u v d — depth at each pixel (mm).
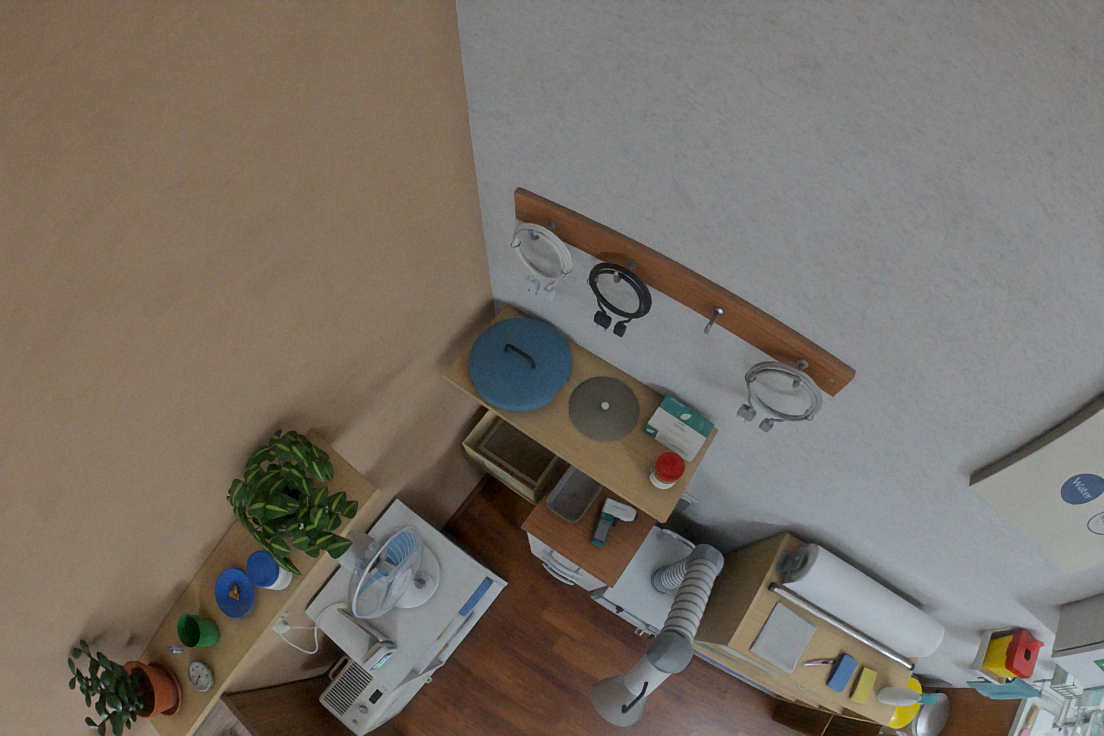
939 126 298
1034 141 214
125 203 326
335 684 1244
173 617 639
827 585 961
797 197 498
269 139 452
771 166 490
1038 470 415
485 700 1641
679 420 992
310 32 397
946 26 211
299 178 530
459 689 1662
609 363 1117
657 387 1066
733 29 376
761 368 707
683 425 986
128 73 242
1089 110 129
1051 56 133
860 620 942
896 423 641
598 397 1071
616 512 1227
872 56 298
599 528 1210
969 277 386
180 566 642
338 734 1211
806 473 927
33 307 264
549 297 942
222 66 334
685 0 378
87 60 190
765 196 530
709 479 1255
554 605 1847
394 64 536
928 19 220
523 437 1596
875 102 335
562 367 1071
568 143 667
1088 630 346
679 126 529
